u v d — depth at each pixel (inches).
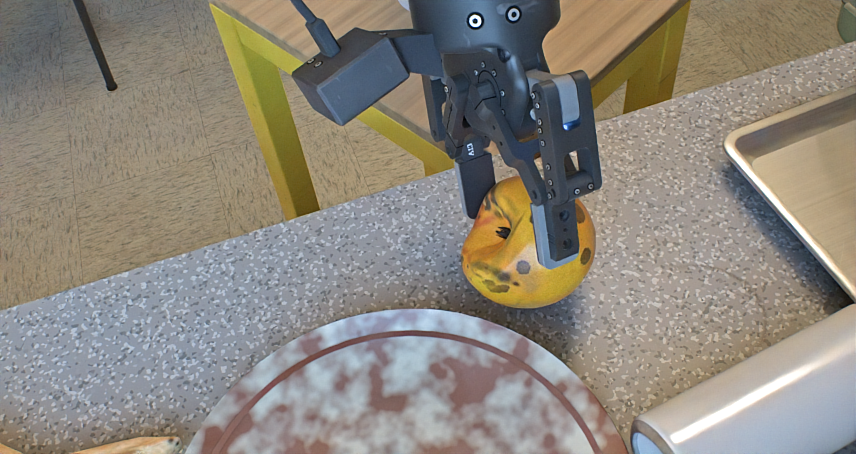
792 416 15.12
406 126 29.07
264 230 21.61
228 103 77.45
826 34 76.67
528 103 16.21
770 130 21.53
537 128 15.15
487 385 17.69
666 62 33.76
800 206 20.50
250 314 20.04
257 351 19.39
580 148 15.13
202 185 71.34
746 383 15.57
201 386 18.94
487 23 15.11
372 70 14.94
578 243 16.70
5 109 79.42
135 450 16.92
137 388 19.04
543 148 15.20
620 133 22.70
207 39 83.51
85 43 84.68
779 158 21.50
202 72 80.46
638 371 18.29
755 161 21.50
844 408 15.31
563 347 18.81
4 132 77.44
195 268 21.03
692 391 15.92
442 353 18.11
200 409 18.58
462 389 17.79
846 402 15.33
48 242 68.78
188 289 20.64
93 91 80.01
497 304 19.65
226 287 20.59
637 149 22.29
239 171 72.01
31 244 68.79
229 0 33.60
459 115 17.81
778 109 22.77
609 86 30.90
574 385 17.10
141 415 18.61
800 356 15.81
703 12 79.97
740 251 20.02
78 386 19.19
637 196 21.31
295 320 19.83
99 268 66.68
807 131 21.90
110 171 73.24
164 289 20.70
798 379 15.44
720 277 19.61
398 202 21.83
